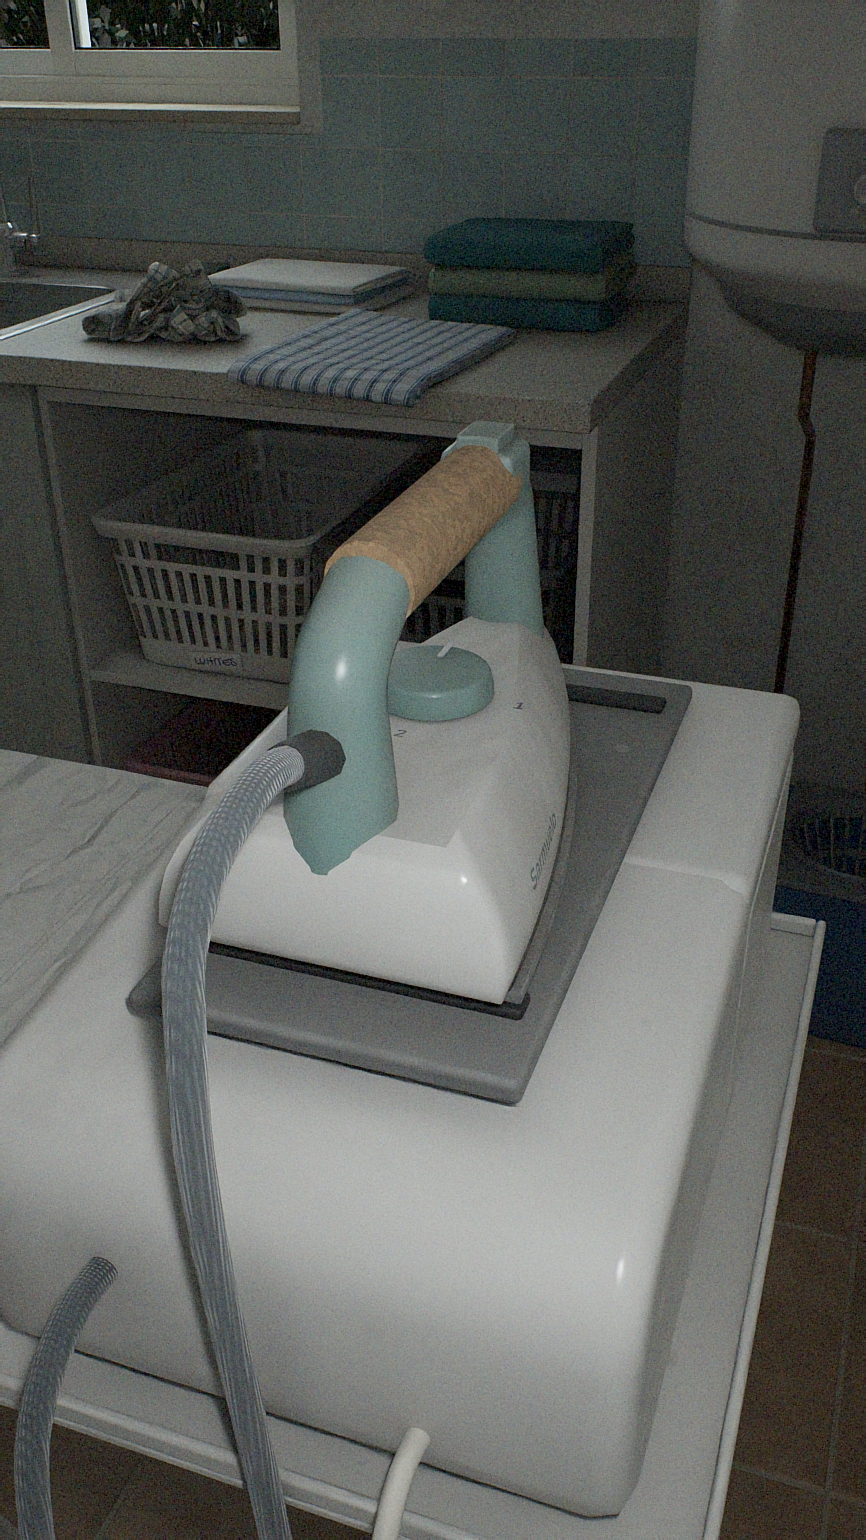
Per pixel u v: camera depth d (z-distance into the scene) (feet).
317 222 7.120
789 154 4.739
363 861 1.318
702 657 7.580
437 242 6.037
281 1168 1.367
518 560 1.731
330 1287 1.343
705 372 6.841
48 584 6.381
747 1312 1.657
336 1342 1.377
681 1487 1.495
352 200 7.004
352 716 1.269
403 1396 1.382
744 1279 1.738
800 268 4.870
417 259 7.006
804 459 6.763
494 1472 1.393
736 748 1.977
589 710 2.029
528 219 6.503
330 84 6.767
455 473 1.504
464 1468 1.411
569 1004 1.519
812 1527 4.320
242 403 5.525
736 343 6.724
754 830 1.787
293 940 1.381
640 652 6.958
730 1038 1.740
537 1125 1.378
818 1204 5.477
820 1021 6.286
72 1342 1.381
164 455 6.999
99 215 7.513
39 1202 1.441
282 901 1.361
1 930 2.273
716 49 4.918
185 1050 1.114
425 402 5.256
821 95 4.590
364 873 1.319
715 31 4.908
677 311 6.488
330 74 6.744
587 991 1.536
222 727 8.123
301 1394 1.442
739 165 4.922
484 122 6.608
